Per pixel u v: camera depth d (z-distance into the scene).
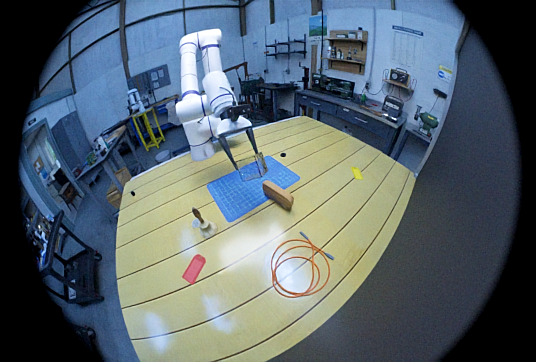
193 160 0.972
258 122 3.307
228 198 0.702
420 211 0.336
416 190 0.562
